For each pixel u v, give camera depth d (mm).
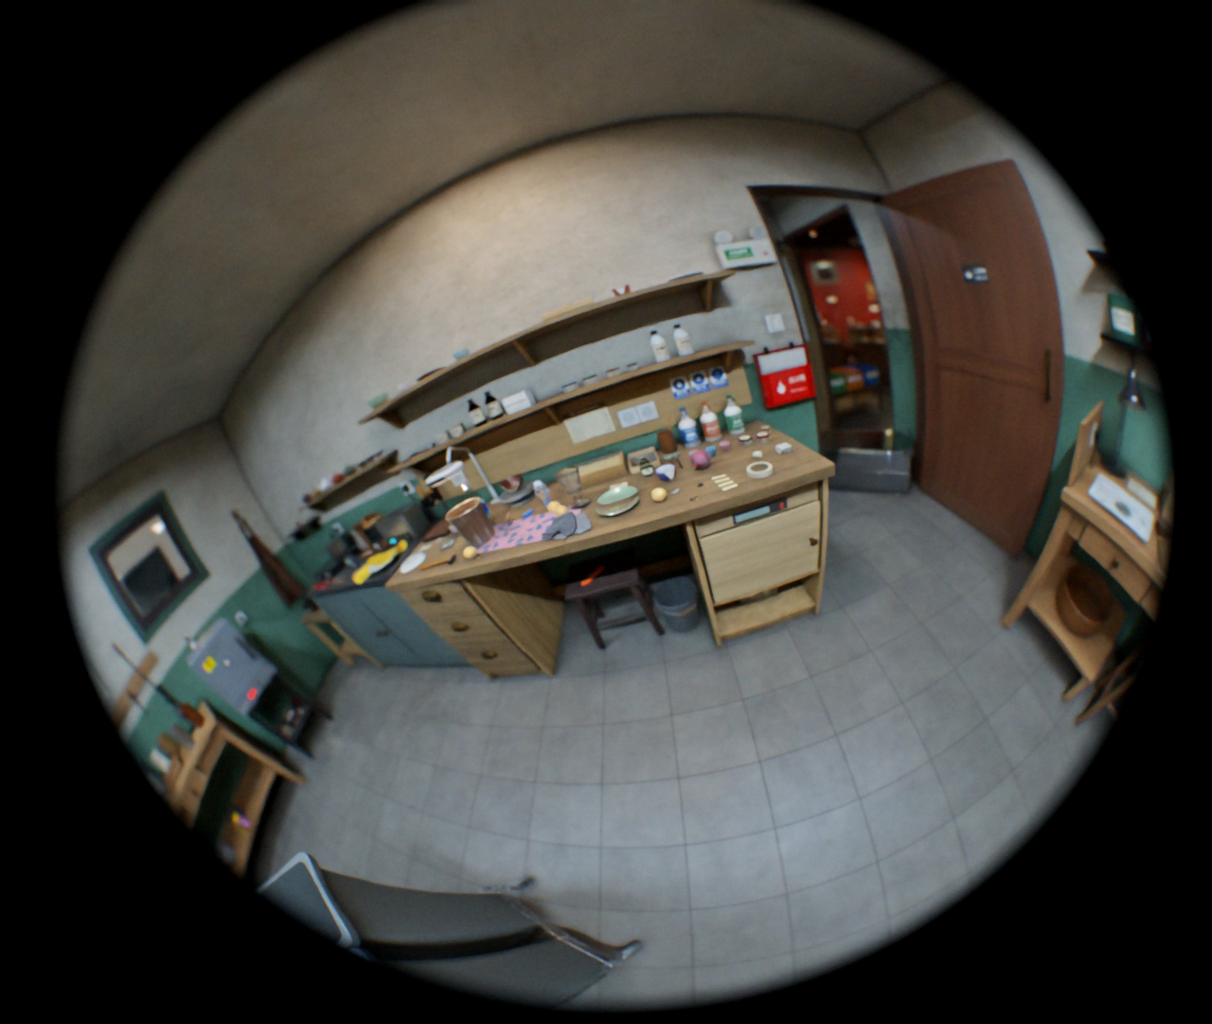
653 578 1841
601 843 570
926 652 749
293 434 1373
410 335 1179
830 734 705
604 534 944
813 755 664
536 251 1034
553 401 1191
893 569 1195
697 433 1318
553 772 905
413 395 1251
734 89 389
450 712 1289
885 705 681
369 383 1273
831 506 1840
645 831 595
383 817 604
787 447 989
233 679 641
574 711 1189
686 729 967
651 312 1173
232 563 1215
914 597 996
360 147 311
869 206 901
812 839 364
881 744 557
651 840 554
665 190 886
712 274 925
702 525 989
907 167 427
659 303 1153
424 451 1404
